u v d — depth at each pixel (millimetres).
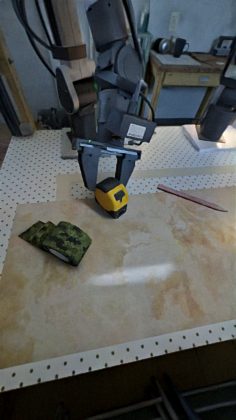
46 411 746
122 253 320
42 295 271
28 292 272
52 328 247
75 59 342
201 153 527
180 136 577
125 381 817
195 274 306
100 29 253
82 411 752
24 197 385
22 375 219
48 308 261
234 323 268
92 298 273
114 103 291
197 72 1390
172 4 1368
